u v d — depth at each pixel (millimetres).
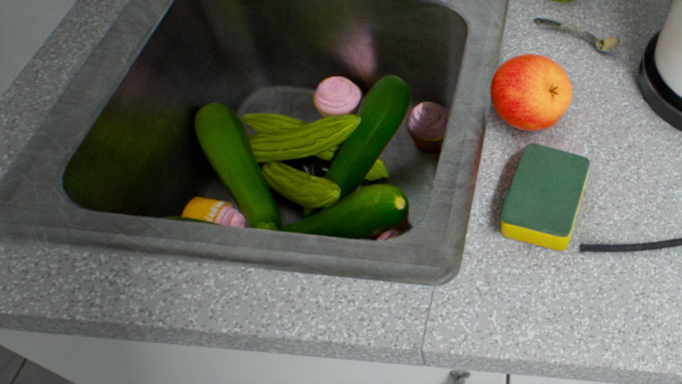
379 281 504
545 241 531
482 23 684
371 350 483
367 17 715
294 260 499
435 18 712
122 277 477
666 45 610
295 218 707
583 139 616
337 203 619
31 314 454
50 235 483
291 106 793
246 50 752
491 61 652
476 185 568
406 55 758
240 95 775
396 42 742
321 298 489
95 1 627
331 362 573
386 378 607
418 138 754
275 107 789
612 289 529
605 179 592
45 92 560
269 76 790
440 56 756
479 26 681
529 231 523
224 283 485
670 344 508
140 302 469
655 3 748
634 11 735
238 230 509
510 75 548
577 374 508
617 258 546
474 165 576
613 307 520
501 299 510
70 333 482
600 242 553
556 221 520
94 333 480
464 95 623
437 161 777
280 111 787
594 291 525
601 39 700
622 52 693
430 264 516
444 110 759
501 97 558
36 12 931
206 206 634
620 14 728
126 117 588
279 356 566
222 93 739
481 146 592
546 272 529
